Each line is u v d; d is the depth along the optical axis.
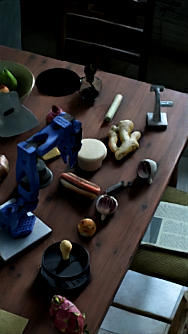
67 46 3.169
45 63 2.820
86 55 4.007
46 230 2.256
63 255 2.098
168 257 2.602
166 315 2.994
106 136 2.560
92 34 3.908
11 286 2.132
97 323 2.057
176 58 4.123
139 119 2.623
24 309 2.081
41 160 2.393
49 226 2.287
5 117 2.546
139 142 2.545
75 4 4.023
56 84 2.733
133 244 2.249
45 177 2.393
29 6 4.428
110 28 3.061
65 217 2.313
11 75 2.630
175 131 2.587
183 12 4.072
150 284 3.096
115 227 2.292
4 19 3.133
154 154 2.508
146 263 2.587
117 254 2.222
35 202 2.258
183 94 2.721
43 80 2.747
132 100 2.690
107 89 2.727
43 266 2.101
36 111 2.636
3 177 2.392
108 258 2.211
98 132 2.572
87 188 2.348
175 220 2.703
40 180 2.385
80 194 2.354
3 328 2.032
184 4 4.126
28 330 2.034
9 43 3.253
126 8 2.989
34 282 2.145
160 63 4.088
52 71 2.783
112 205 2.306
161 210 2.733
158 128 2.595
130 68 4.050
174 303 3.034
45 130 2.182
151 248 2.629
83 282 2.137
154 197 2.379
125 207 2.347
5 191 2.378
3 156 2.442
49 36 4.226
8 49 2.874
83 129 2.580
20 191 2.236
